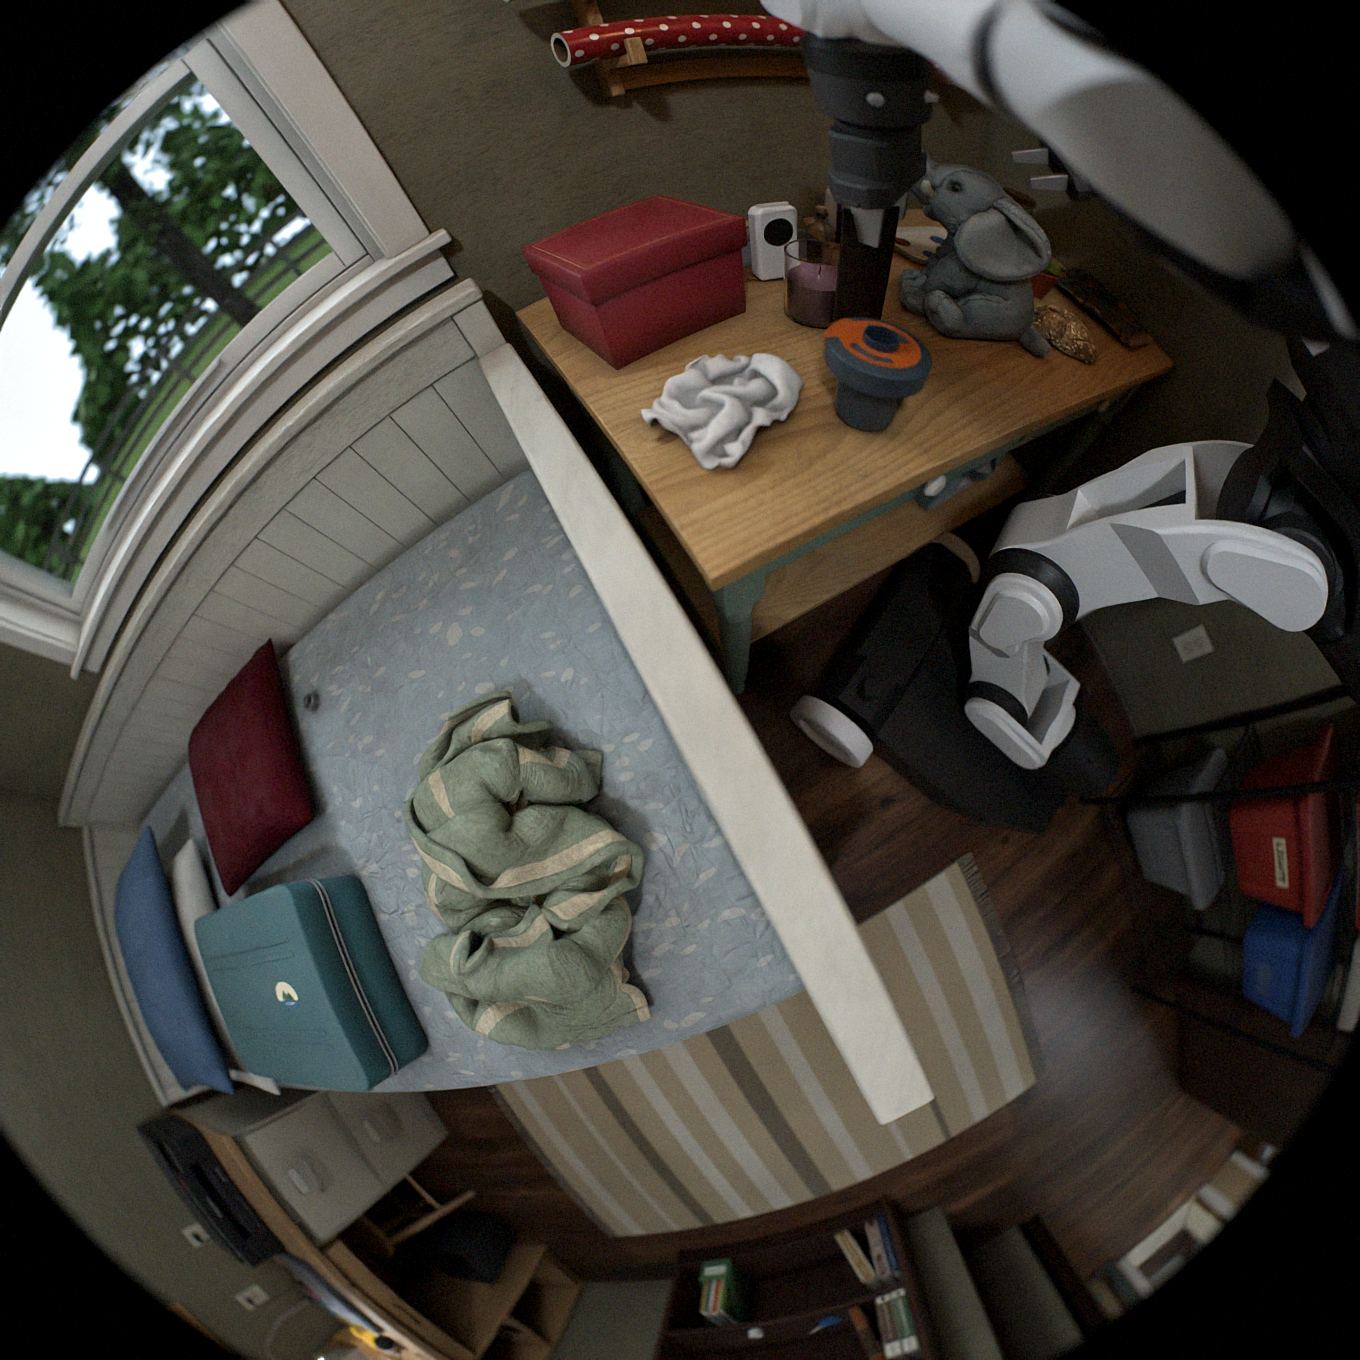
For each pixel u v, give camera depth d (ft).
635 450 1.261
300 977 1.354
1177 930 1.951
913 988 2.675
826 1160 2.325
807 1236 1.880
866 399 0.999
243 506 1.494
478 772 1.525
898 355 0.855
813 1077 2.635
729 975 1.544
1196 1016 1.002
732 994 1.521
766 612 2.900
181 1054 1.143
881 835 3.063
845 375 0.925
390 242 1.016
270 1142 1.340
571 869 1.459
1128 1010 1.917
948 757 2.593
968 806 2.487
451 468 2.123
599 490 1.249
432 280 1.283
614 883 1.546
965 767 2.550
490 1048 1.622
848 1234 1.720
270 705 2.063
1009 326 0.980
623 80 0.636
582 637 1.986
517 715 1.809
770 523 1.122
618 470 2.774
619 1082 2.913
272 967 1.394
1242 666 1.247
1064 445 2.127
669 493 1.201
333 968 1.445
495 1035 1.321
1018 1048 2.226
